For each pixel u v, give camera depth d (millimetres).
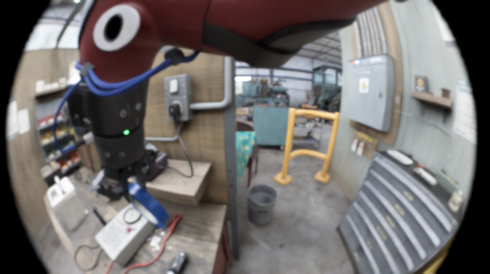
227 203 568
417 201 214
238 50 69
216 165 502
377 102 800
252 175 2080
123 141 105
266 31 53
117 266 171
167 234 380
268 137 2876
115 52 53
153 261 251
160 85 411
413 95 372
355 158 1342
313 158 2566
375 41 667
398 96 594
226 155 482
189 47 79
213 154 487
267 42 59
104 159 100
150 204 182
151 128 472
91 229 239
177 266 246
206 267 282
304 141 2862
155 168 375
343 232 833
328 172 2013
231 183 523
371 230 498
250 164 1577
